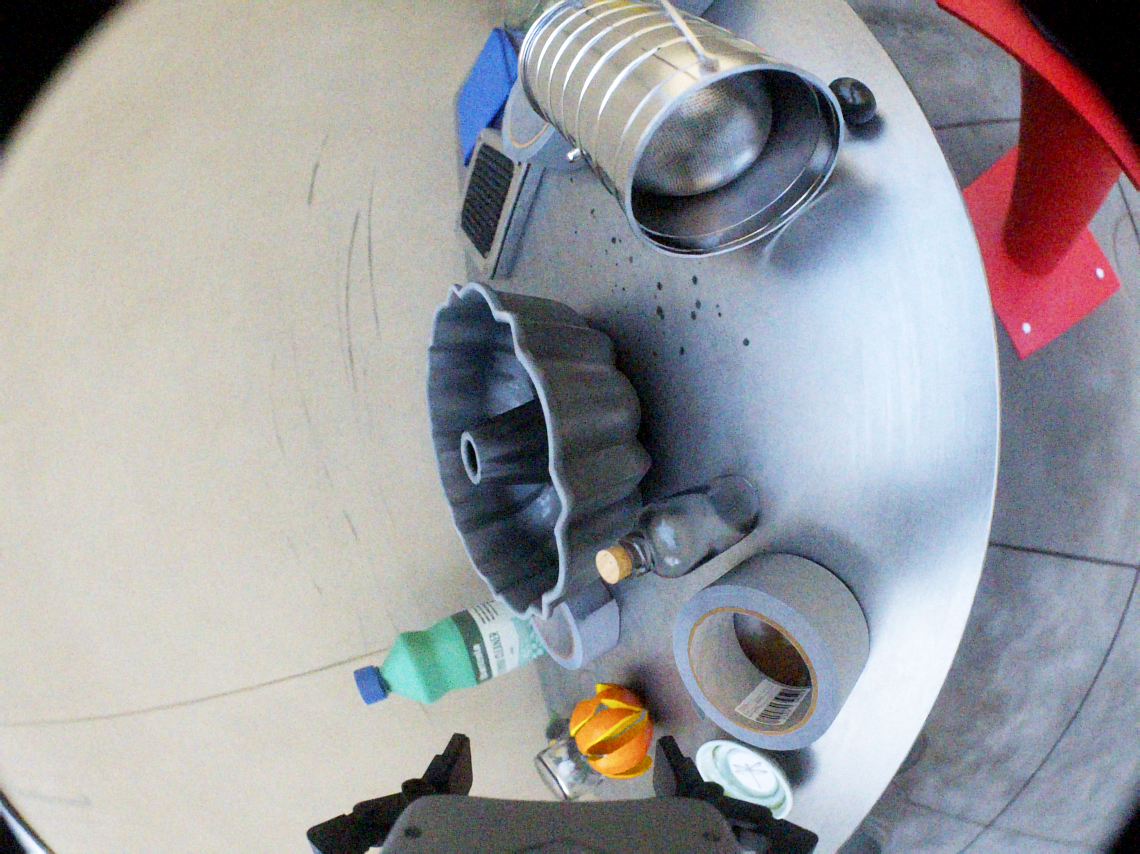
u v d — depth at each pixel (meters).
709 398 0.211
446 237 0.448
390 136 0.367
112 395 0.218
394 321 0.428
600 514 0.218
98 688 0.179
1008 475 0.454
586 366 0.208
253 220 0.294
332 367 0.393
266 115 0.248
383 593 0.452
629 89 0.079
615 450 0.216
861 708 0.151
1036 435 0.376
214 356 0.303
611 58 0.078
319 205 0.341
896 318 0.113
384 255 0.406
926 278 0.095
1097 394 0.209
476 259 0.380
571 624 0.328
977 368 0.087
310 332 0.370
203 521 0.312
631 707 0.312
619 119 0.088
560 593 0.212
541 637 0.398
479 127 0.324
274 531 0.368
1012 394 0.415
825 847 0.160
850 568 0.156
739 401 0.195
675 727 0.304
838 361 0.142
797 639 0.143
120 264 0.186
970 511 0.100
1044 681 0.314
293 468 0.378
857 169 0.098
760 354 0.176
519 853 0.066
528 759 0.606
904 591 0.131
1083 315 0.193
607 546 0.229
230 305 0.304
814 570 0.166
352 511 0.424
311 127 0.297
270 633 0.364
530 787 0.615
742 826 0.087
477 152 0.322
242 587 0.343
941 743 0.565
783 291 0.155
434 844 0.065
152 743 0.224
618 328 0.259
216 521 0.323
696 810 0.081
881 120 0.075
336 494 0.411
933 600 0.117
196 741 0.275
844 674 0.127
